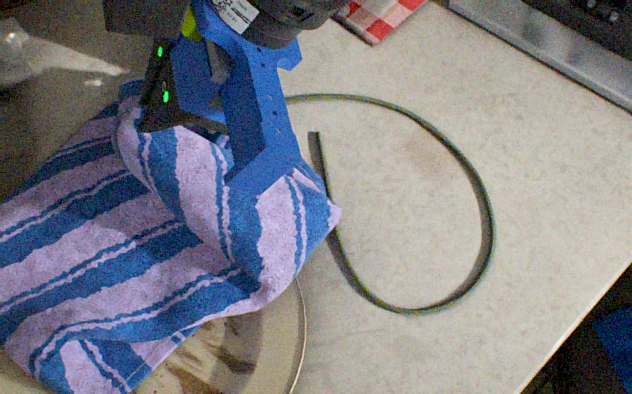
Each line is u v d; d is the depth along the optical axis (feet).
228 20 1.355
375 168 2.009
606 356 2.732
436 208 1.959
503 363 1.785
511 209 1.959
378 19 2.203
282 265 1.712
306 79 2.131
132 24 1.136
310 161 2.018
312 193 1.723
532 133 2.058
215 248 1.719
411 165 2.014
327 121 2.072
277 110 1.326
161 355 1.759
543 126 2.067
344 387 1.760
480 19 2.190
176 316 1.752
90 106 2.090
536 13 2.188
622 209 1.960
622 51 2.109
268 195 1.684
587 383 2.695
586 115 2.083
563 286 1.868
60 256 1.794
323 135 2.053
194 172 1.637
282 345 1.742
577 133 2.058
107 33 2.199
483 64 2.156
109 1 1.120
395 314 1.836
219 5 1.351
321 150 2.018
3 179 1.992
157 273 1.787
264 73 1.357
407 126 2.066
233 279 1.763
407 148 2.036
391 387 1.760
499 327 1.823
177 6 1.127
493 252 1.894
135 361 1.750
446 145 2.040
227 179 1.314
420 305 1.846
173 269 1.781
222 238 1.693
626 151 2.034
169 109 1.452
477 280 1.861
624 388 2.679
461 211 1.956
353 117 2.078
